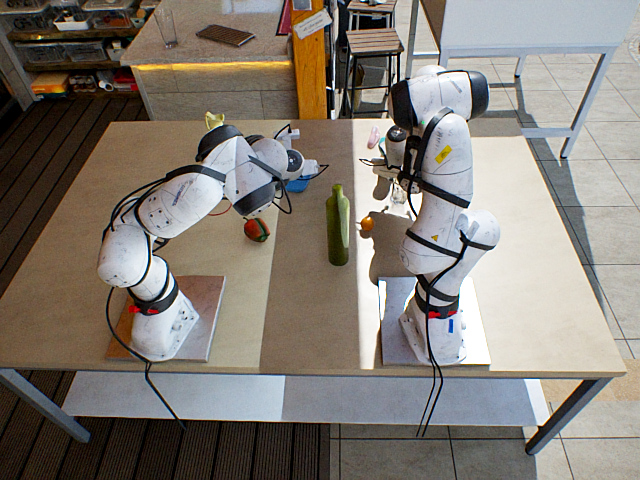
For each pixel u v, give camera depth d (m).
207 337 1.290
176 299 1.262
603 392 1.925
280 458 1.790
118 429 1.884
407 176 1.294
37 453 1.824
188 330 1.298
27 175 3.069
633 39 4.185
